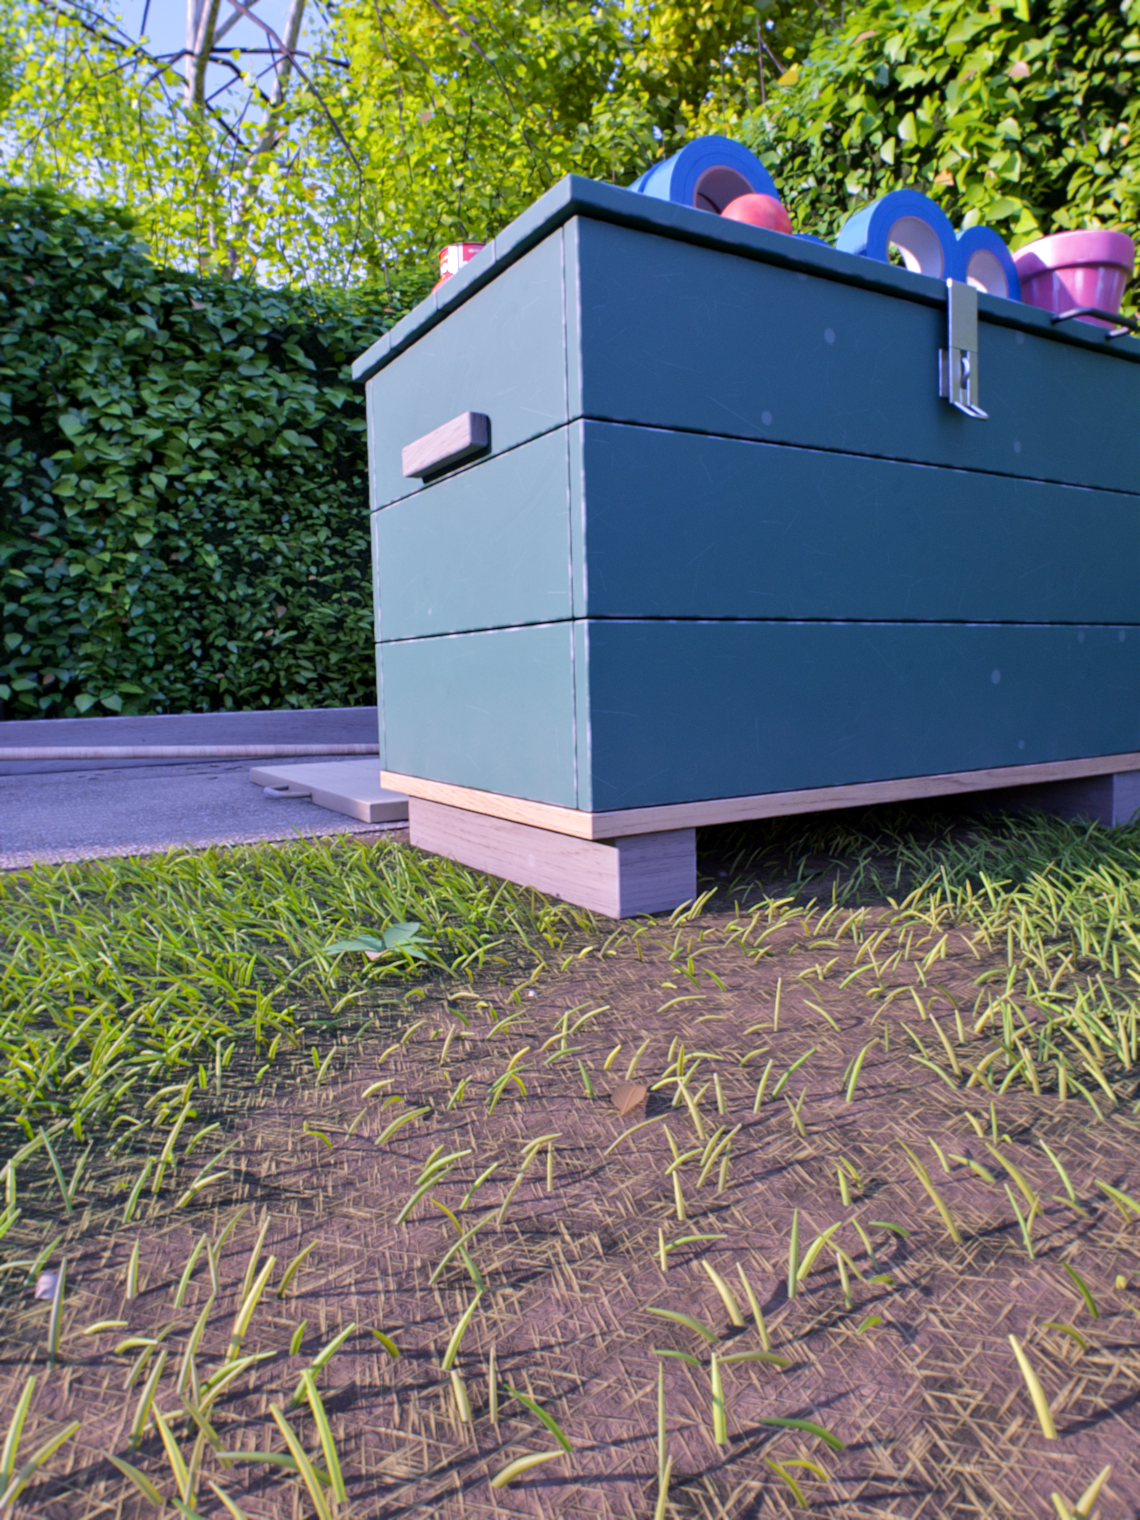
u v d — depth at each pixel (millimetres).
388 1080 463
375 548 1125
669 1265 325
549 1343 288
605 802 761
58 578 2614
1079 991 538
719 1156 398
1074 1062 481
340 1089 473
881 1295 305
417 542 1017
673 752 792
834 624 878
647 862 797
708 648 805
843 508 876
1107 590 1095
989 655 992
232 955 681
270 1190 379
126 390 2567
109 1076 494
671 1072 484
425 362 973
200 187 4721
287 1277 309
